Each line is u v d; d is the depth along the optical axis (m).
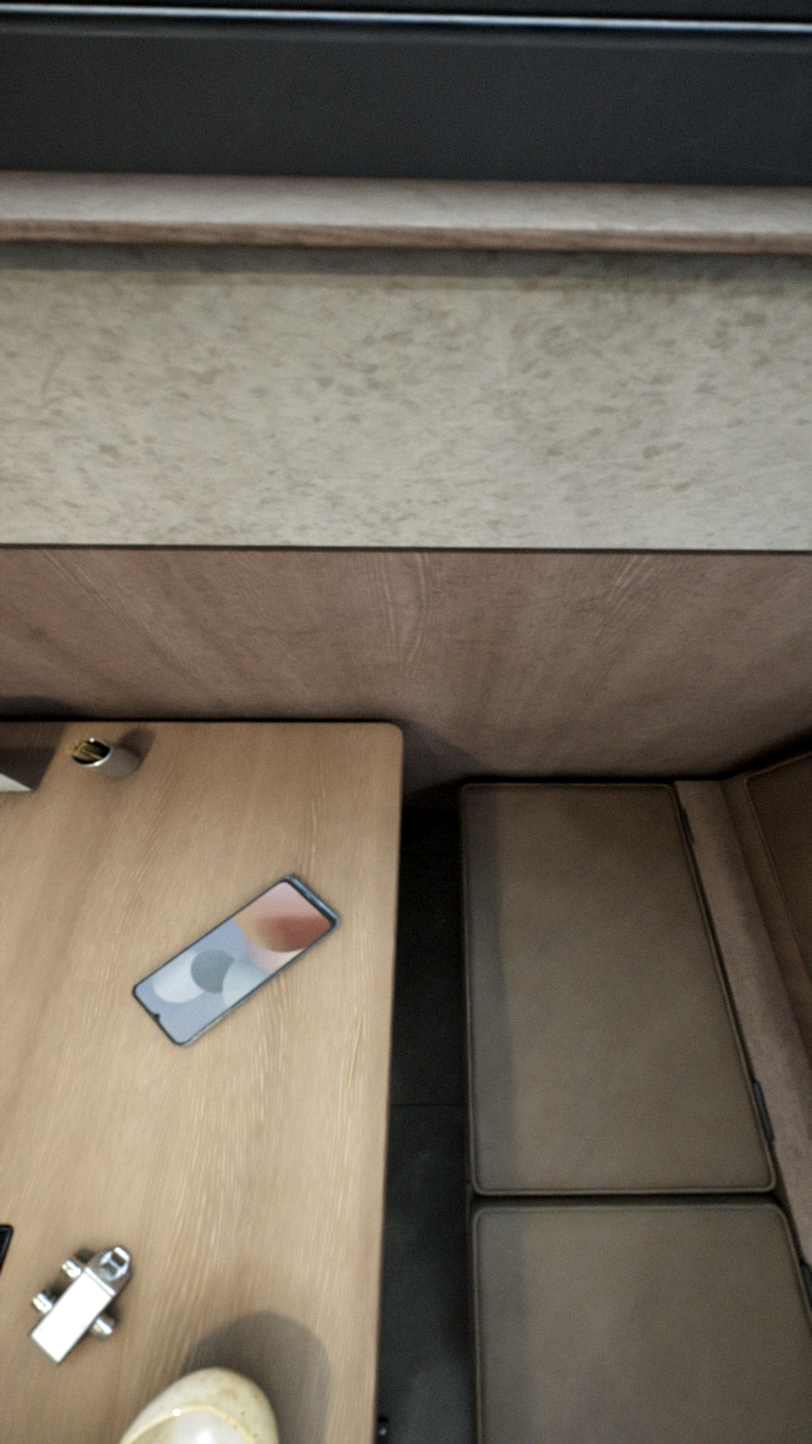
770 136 0.149
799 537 0.273
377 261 0.153
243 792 0.481
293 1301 0.306
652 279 0.158
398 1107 0.905
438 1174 0.858
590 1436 0.454
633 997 0.636
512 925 0.680
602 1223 0.529
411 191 0.150
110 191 0.145
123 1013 0.384
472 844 0.740
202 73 0.137
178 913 0.422
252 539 0.274
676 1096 0.581
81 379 0.188
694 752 0.697
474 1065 0.601
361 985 0.396
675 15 0.134
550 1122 0.569
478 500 0.247
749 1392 0.466
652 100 0.142
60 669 0.433
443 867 1.132
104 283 0.159
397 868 0.447
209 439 0.213
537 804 0.771
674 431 0.210
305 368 0.185
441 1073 0.932
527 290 0.161
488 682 0.462
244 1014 0.385
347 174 0.157
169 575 0.305
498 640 0.385
